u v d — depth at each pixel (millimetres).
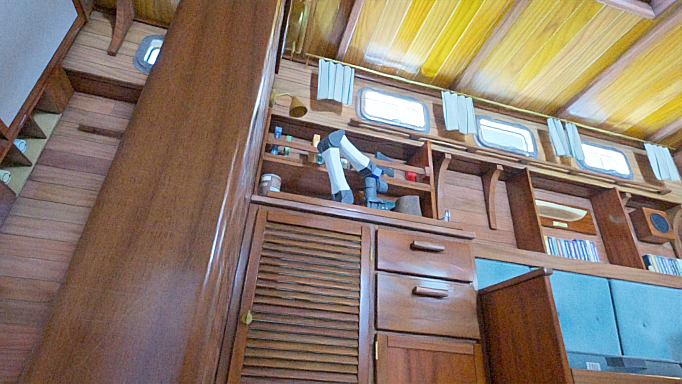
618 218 2296
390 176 1999
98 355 187
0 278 1405
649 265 2187
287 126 2013
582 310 1774
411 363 1172
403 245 1355
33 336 1331
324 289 1210
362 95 2132
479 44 2020
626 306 1854
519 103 2382
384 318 1210
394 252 1332
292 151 2048
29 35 1433
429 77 2232
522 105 2396
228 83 289
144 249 216
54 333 186
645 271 2065
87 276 202
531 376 1075
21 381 176
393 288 1267
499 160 2224
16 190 1559
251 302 1121
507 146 2238
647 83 2199
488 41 1965
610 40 1964
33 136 1675
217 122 270
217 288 225
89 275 202
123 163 236
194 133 260
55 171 1654
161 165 243
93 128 1749
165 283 211
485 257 1818
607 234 2347
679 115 2412
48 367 180
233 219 249
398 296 1259
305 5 1328
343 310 1188
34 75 1505
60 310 192
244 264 1188
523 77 2201
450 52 2074
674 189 2561
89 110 1832
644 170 2567
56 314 191
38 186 1606
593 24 1890
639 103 2337
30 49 1453
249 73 299
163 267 215
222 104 278
